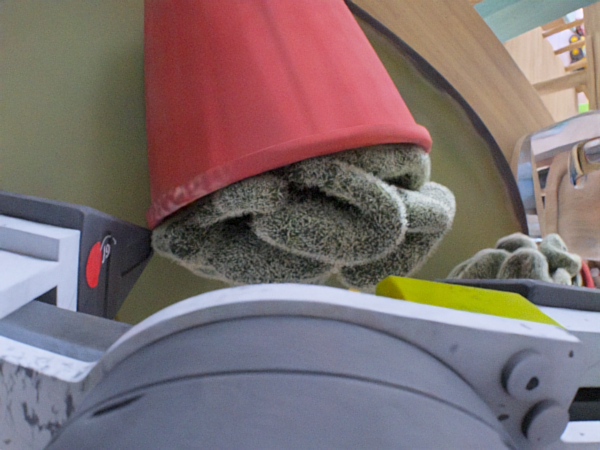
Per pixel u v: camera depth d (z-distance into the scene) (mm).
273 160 99
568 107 914
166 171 114
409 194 121
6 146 129
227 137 103
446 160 262
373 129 104
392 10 259
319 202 115
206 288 169
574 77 607
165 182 114
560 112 875
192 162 107
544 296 81
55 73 140
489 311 52
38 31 136
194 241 113
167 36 118
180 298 163
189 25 113
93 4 148
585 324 71
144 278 156
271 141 101
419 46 271
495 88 325
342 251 108
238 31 109
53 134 139
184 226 115
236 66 106
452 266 258
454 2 305
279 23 110
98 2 149
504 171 279
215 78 107
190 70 111
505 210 290
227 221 125
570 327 68
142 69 160
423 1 280
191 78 110
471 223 273
